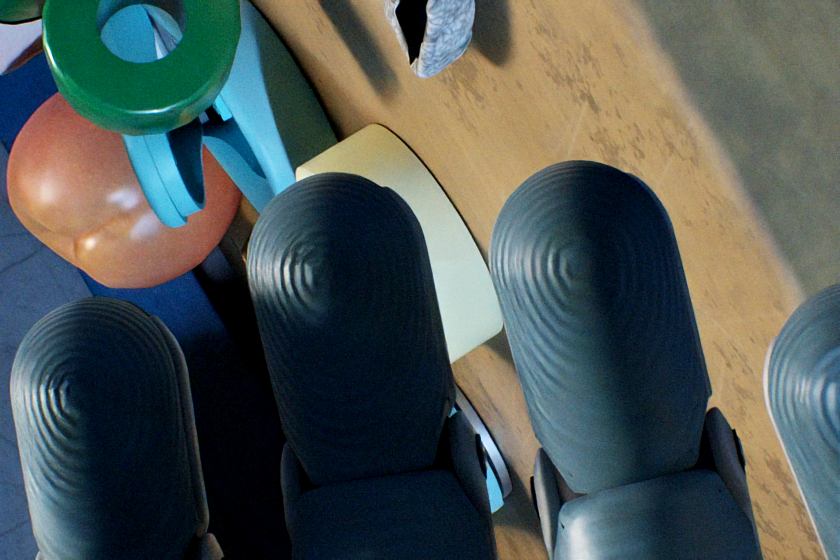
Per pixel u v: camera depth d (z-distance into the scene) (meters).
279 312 0.107
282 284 0.106
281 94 0.351
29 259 0.752
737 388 0.214
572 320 0.097
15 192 0.486
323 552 0.107
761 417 0.211
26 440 0.106
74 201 0.470
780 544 0.234
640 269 0.097
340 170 0.304
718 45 0.180
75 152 0.470
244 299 0.776
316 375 0.107
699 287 0.206
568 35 0.197
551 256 0.096
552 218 0.097
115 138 0.470
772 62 0.181
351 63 0.308
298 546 0.110
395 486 0.107
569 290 0.096
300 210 0.106
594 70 0.196
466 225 0.299
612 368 0.097
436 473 0.109
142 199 0.473
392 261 0.106
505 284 0.099
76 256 0.487
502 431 0.382
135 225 0.474
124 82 0.275
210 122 0.428
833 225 0.182
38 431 0.105
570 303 0.097
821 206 0.182
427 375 0.109
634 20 0.178
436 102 0.270
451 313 0.302
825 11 0.183
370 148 0.307
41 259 0.754
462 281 0.300
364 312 0.106
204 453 0.727
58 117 0.477
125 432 0.105
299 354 0.107
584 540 0.099
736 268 0.190
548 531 0.104
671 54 0.178
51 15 0.273
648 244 0.097
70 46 0.274
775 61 0.181
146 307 0.724
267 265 0.107
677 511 0.097
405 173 0.300
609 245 0.096
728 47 0.180
